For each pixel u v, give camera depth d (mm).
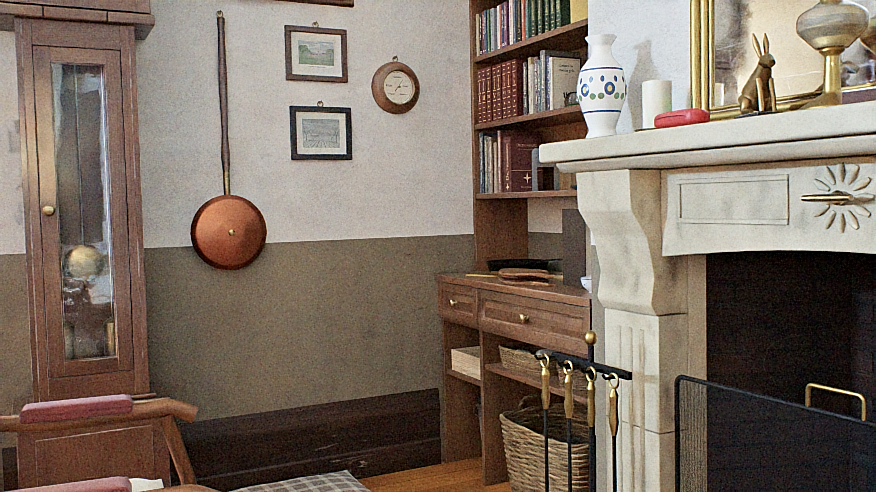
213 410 2946
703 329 2069
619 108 2098
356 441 3192
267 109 2994
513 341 3114
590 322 2419
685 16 2009
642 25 2150
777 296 2090
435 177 3321
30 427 1734
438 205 3332
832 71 1517
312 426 3102
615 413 1892
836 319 2113
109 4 2487
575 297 2460
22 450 2428
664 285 2006
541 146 2172
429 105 3296
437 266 3341
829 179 1552
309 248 3088
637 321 2071
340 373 3164
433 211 3323
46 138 2440
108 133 2519
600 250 2153
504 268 3026
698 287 2056
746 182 1745
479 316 3021
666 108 1940
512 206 3466
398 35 3222
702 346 2069
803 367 2110
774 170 1678
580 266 2649
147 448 2585
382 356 3243
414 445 3303
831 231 1564
